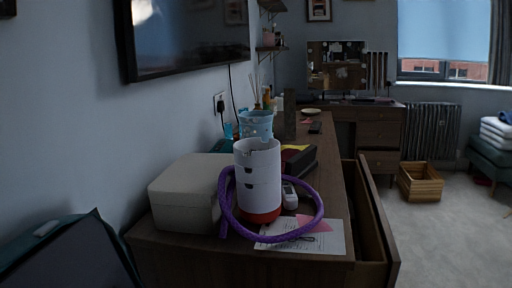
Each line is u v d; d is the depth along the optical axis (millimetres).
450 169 2648
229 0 1196
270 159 574
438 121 2428
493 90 2323
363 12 2441
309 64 2544
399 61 2646
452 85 2403
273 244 552
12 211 346
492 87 2310
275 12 2540
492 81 2237
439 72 2587
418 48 2452
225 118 1369
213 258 549
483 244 1514
